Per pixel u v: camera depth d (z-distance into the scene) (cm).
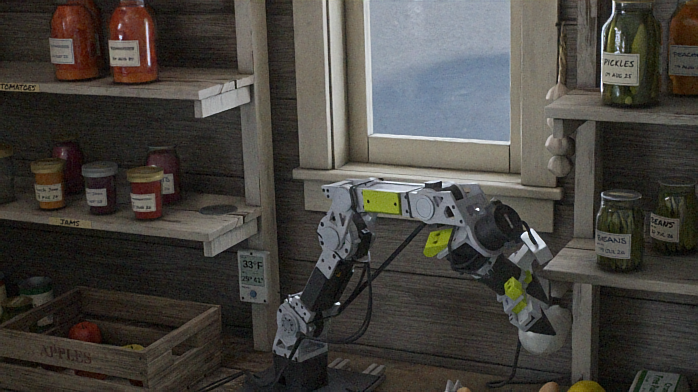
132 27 224.5
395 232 241.4
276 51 243.4
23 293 266.3
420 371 238.9
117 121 265.6
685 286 186.8
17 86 236.8
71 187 258.4
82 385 226.7
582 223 213.4
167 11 252.6
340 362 238.5
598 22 203.6
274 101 246.3
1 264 292.3
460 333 240.5
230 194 257.0
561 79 209.2
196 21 250.0
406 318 245.2
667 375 215.5
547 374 234.3
